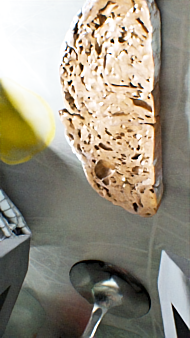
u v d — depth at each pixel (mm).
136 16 344
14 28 406
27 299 657
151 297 557
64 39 395
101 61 379
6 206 530
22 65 426
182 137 411
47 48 406
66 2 375
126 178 440
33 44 409
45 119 454
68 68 393
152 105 385
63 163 480
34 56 416
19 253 158
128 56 367
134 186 446
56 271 594
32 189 520
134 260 529
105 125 412
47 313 660
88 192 492
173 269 153
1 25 409
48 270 599
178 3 345
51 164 487
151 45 354
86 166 442
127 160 428
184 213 462
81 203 505
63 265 582
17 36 410
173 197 455
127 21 350
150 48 356
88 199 498
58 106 439
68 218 527
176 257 160
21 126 468
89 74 390
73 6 375
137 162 425
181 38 360
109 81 386
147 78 372
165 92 391
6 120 471
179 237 483
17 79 437
